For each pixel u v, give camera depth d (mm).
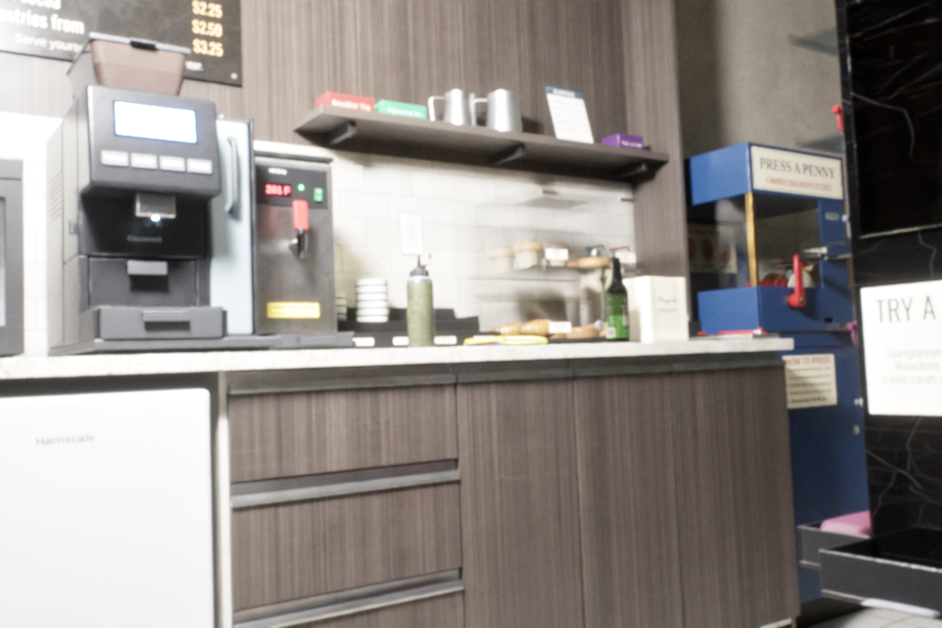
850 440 2900
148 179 1602
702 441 2332
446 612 1858
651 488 2216
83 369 1471
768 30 3578
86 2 2078
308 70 2399
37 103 2013
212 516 1674
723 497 2361
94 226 1646
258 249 1957
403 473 1844
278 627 1654
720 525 2346
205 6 2238
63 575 1434
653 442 2232
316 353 1706
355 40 2487
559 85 2901
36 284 1978
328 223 2057
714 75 3370
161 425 1538
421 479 1844
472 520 1912
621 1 3088
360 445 1777
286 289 1987
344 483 1768
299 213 1954
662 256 2923
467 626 1884
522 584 1973
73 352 1666
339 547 1734
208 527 1571
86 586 1452
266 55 2334
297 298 2000
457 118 2505
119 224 1672
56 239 1822
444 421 1891
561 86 2905
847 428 2896
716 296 2850
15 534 1400
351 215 2431
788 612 2473
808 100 3694
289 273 1994
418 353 1834
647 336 2294
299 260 2010
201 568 1558
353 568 1748
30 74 2010
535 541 2002
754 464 2441
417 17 2610
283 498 1673
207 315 1621
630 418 2194
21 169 1575
